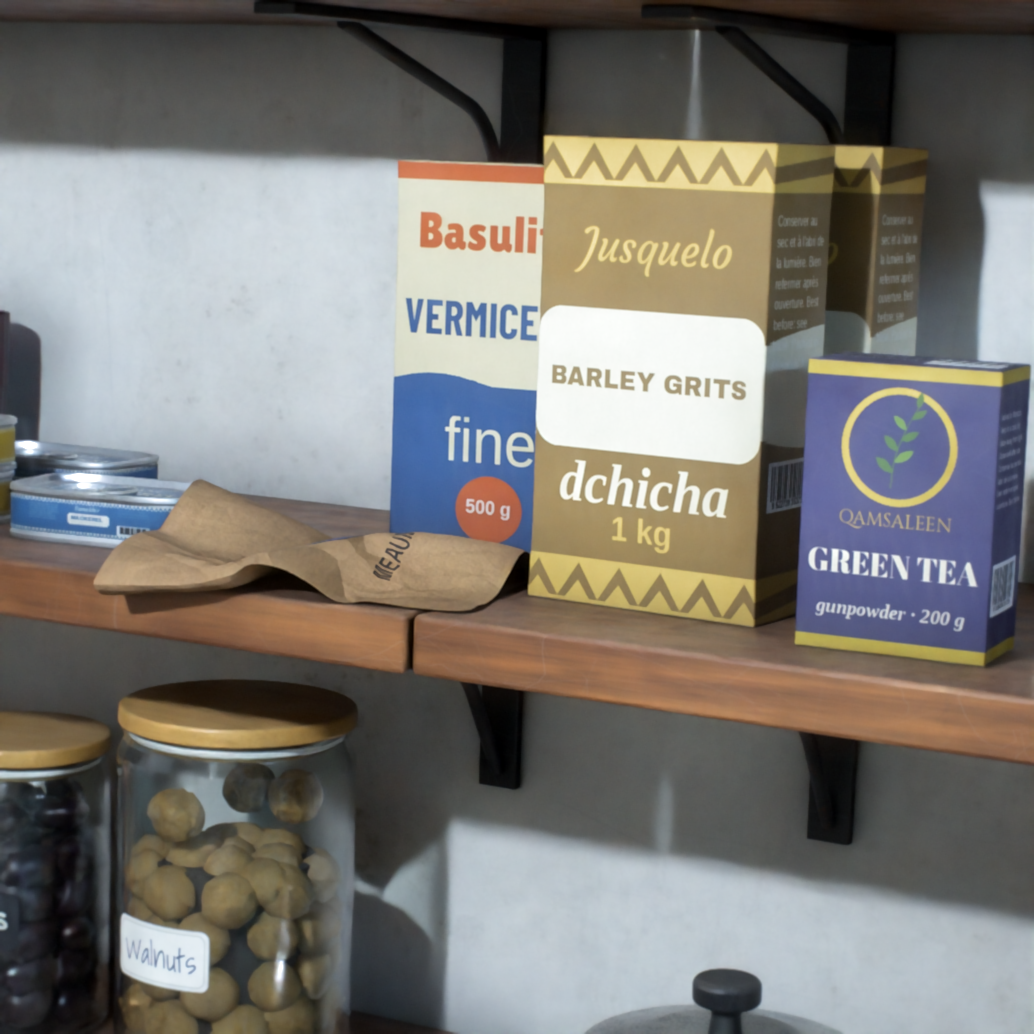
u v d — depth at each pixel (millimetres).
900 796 1381
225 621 1230
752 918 1430
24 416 1632
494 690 1482
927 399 1103
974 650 1107
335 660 1203
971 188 1327
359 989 1559
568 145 1204
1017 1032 1364
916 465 1108
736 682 1110
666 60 1399
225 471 1564
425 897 1530
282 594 1222
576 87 1426
